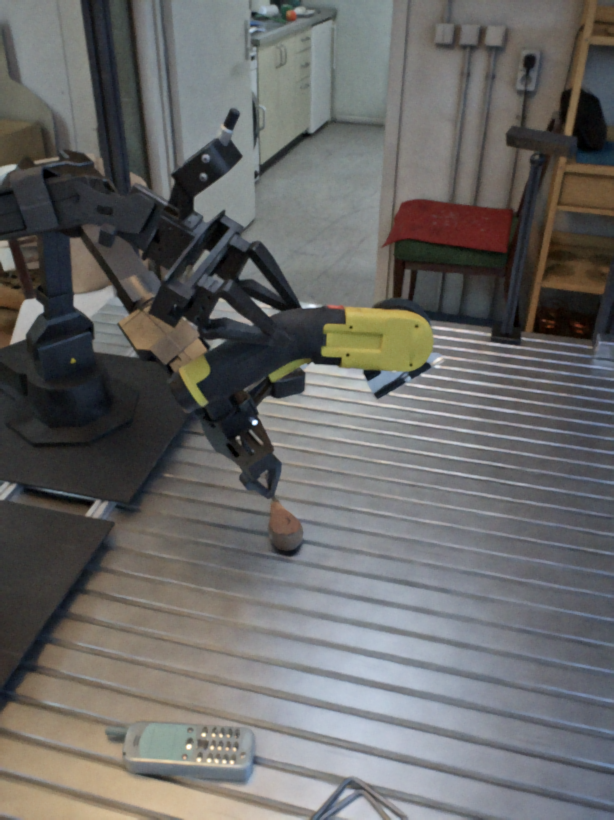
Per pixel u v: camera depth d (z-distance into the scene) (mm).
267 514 1071
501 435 1231
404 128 2848
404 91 2775
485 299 3131
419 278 3166
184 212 609
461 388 1352
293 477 1134
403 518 1063
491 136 2772
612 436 1232
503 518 1069
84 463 1114
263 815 707
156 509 1069
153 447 1150
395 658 865
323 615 916
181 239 620
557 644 878
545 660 862
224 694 817
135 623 897
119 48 2908
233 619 904
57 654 858
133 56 2972
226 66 3642
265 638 881
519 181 2831
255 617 907
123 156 1537
